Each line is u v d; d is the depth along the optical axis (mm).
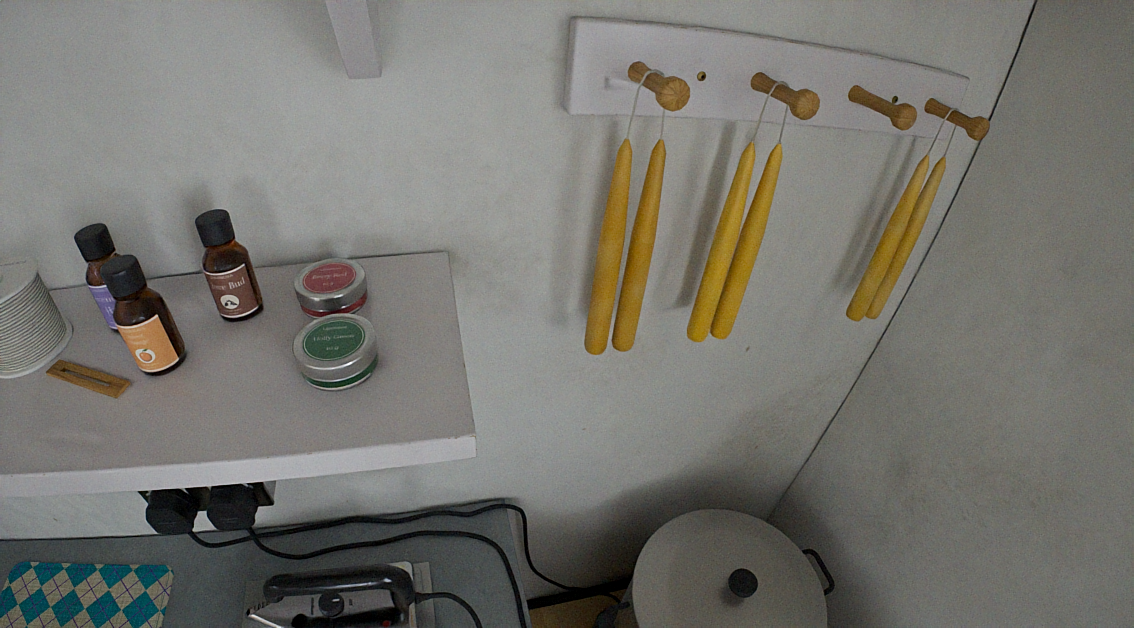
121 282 249
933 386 604
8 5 224
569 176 420
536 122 384
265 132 334
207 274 310
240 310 331
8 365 265
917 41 409
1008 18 409
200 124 316
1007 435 499
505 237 441
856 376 741
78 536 546
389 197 392
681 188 453
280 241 389
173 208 346
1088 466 403
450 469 625
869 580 720
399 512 660
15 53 243
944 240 571
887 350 680
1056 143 414
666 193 453
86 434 246
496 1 322
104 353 298
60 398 263
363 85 334
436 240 426
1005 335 499
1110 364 382
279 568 570
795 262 549
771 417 742
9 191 293
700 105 384
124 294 254
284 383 297
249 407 280
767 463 837
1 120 263
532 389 569
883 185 511
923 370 619
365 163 370
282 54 306
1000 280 500
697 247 501
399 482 618
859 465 744
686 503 849
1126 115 339
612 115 374
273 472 262
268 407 281
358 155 364
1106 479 383
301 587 449
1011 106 455
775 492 927
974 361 542
